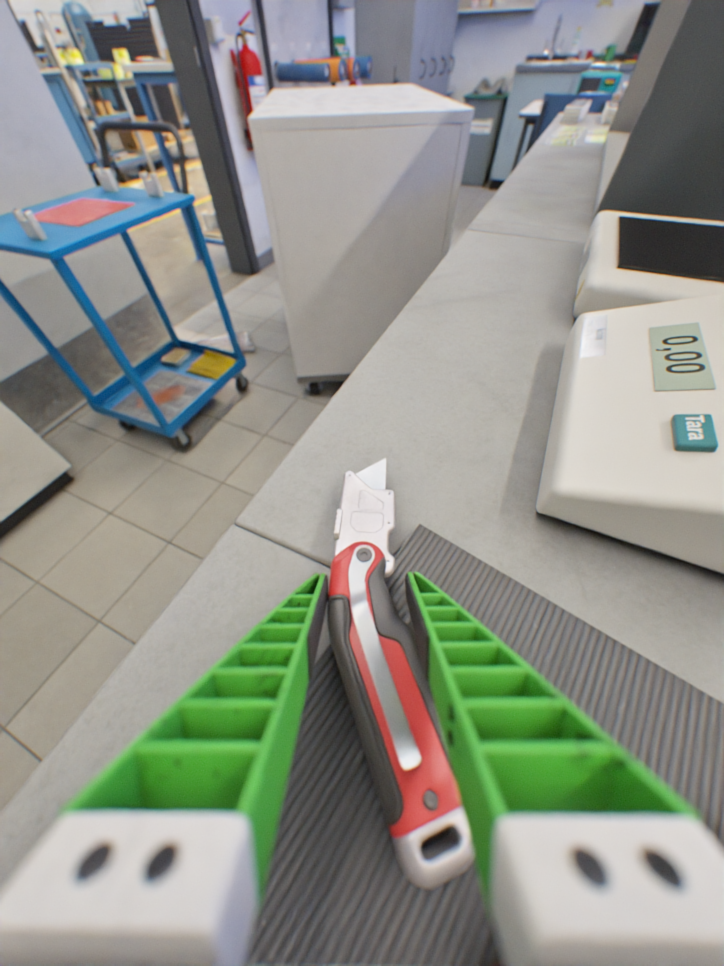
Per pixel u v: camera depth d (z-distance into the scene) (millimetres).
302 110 949
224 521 1224
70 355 1516
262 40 1948
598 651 141
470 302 342
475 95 3455
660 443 160
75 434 1519
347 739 125
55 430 1538
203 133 1960
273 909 101
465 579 161
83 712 136
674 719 127
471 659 93
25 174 1218
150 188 1058
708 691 136
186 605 161
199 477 1352
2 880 109
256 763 58
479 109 3492
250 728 73
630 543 176
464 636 103
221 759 61
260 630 105
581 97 2052
